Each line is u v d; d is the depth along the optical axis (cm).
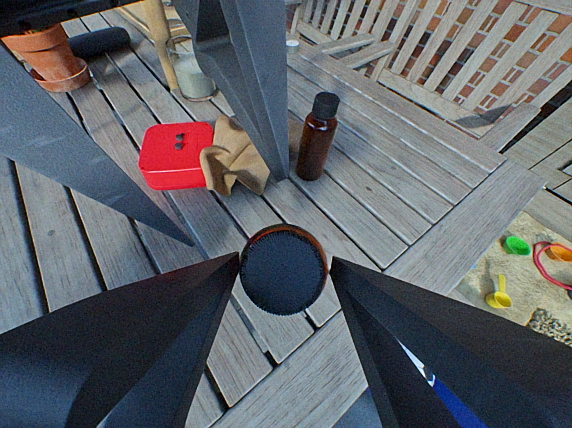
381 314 6.1
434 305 5.2
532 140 97.6
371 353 6.7
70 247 28.9
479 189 36.6
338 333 24.7
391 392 5.9
